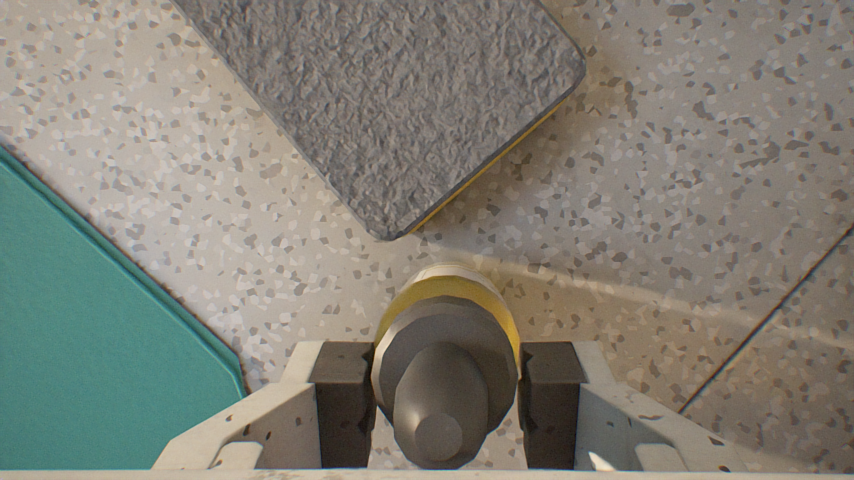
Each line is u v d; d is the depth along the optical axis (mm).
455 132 133
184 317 169
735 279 163
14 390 171
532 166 165
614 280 164
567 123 164
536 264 165
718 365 164
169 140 169
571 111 164
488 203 165
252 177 168
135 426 169
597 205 164
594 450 101
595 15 163
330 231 168
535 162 165
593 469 102
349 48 134
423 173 134
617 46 163
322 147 135
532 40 132
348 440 107
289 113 135
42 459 171
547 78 132
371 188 135
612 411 96
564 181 164
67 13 169
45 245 170
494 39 133
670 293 164
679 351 164
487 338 101
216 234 169
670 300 164
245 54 135
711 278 163
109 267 169
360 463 109
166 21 168
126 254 170
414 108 134
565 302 165
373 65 134
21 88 170
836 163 161
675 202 163
